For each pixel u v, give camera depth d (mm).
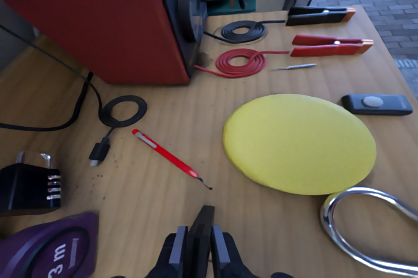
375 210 134
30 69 210
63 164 196
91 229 148
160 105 221
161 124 205
